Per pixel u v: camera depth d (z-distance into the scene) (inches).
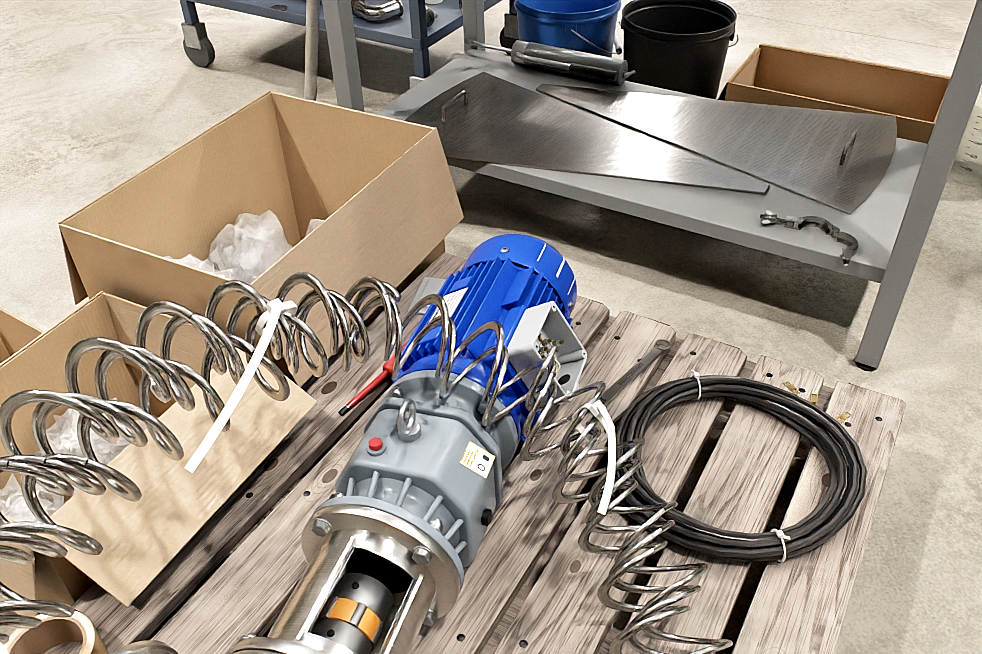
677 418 48.30
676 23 88.86
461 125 70.88
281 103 63.15
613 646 34.51
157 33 109.47
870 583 46.36
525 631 38.45
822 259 56.74
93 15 114.88
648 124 70.37
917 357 60.06
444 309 37.95
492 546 41.92
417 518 34.77
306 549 37.39
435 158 58.15
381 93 94.58
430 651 37.76
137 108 92.90
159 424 30.02
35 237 73.92
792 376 50.71
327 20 65.27
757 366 51.43
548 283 48.44
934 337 61.64
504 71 79.43
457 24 87.12
